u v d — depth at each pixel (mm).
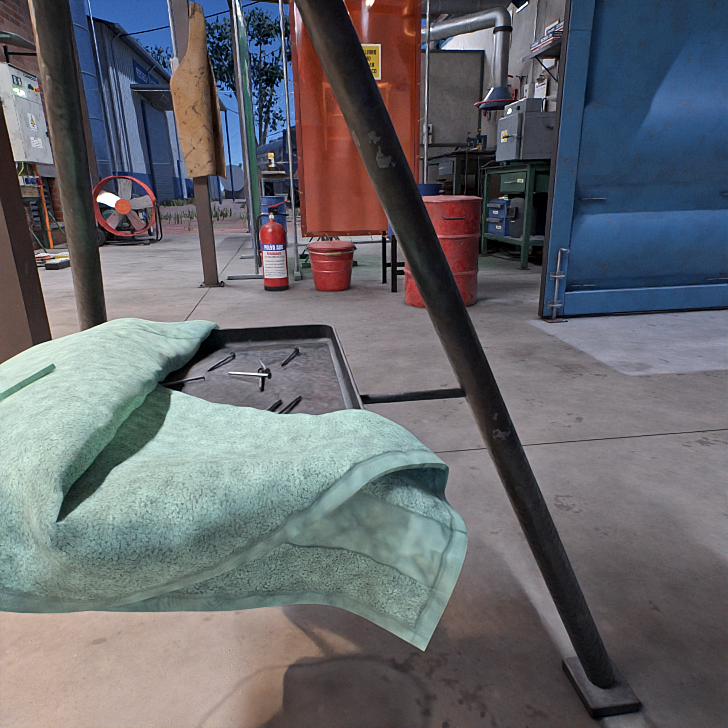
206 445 373
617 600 807
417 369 1837
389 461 322
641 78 2257
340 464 314
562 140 2246
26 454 290
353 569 338
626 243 2426
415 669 697
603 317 2501
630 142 2294
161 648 738
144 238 7190
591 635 621
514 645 731
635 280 2522
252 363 599
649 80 2264
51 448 290
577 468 1179
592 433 1343
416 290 2767
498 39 4259
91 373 394
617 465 1189
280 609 800
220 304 2951
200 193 3337
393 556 328
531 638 742
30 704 666
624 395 1579
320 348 650
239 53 3371
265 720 636
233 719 638
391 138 433
